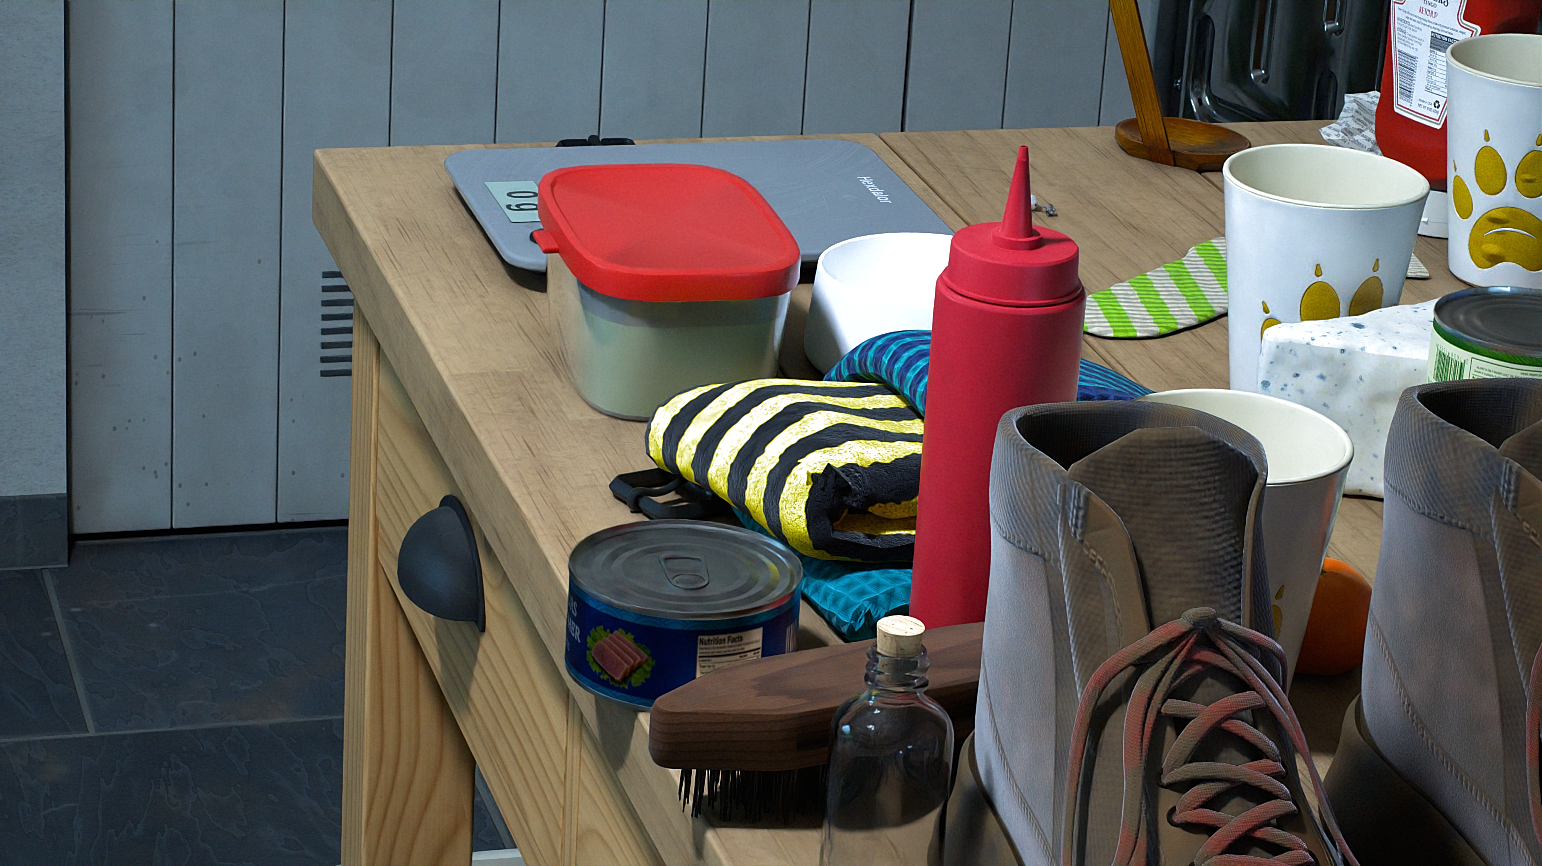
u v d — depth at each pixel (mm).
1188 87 2980
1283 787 1160
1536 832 1207
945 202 1979
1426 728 1280
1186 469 1187
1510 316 1558
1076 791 1174
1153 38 2998
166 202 3600
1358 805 1318
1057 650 1203
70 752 3301
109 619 3553
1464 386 1315
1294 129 2127
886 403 1560
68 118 3545
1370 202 1717
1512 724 1240
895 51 3747
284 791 3258
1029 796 1220
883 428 1519
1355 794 1321
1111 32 3802
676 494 1595
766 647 1407
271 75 3583
